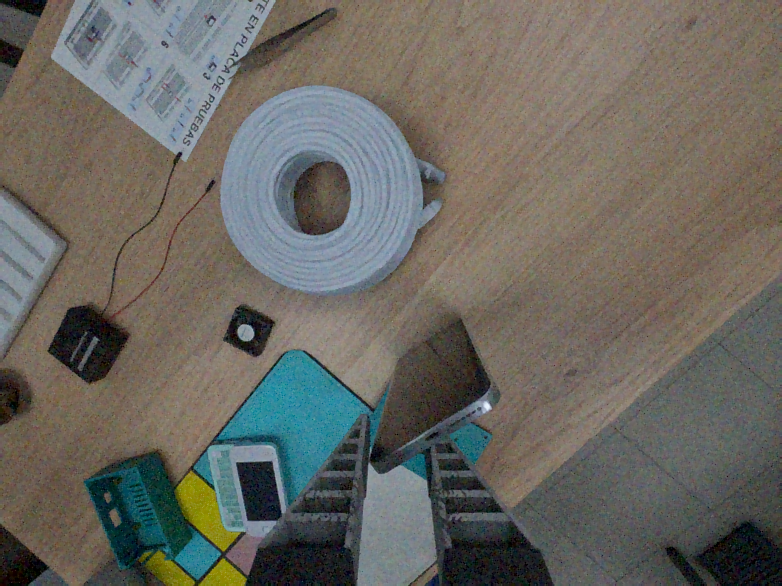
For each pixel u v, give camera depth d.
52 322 0.370
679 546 1.061
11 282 0.366
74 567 0.417
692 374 0.984
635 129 0.266
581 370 0.298
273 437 0.349
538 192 0.283
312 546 0.130
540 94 0.272
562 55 0.266
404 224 0.244
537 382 0.305
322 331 0.327
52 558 0.420
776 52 0.247
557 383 0.303
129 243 0.343
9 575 1.074
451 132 0.285
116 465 0.376
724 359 0.967
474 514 0.125
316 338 0.329
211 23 0.300
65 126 0.334
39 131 0.339
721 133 0.259
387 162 0.242
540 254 0.289
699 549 1.054
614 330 0.290
